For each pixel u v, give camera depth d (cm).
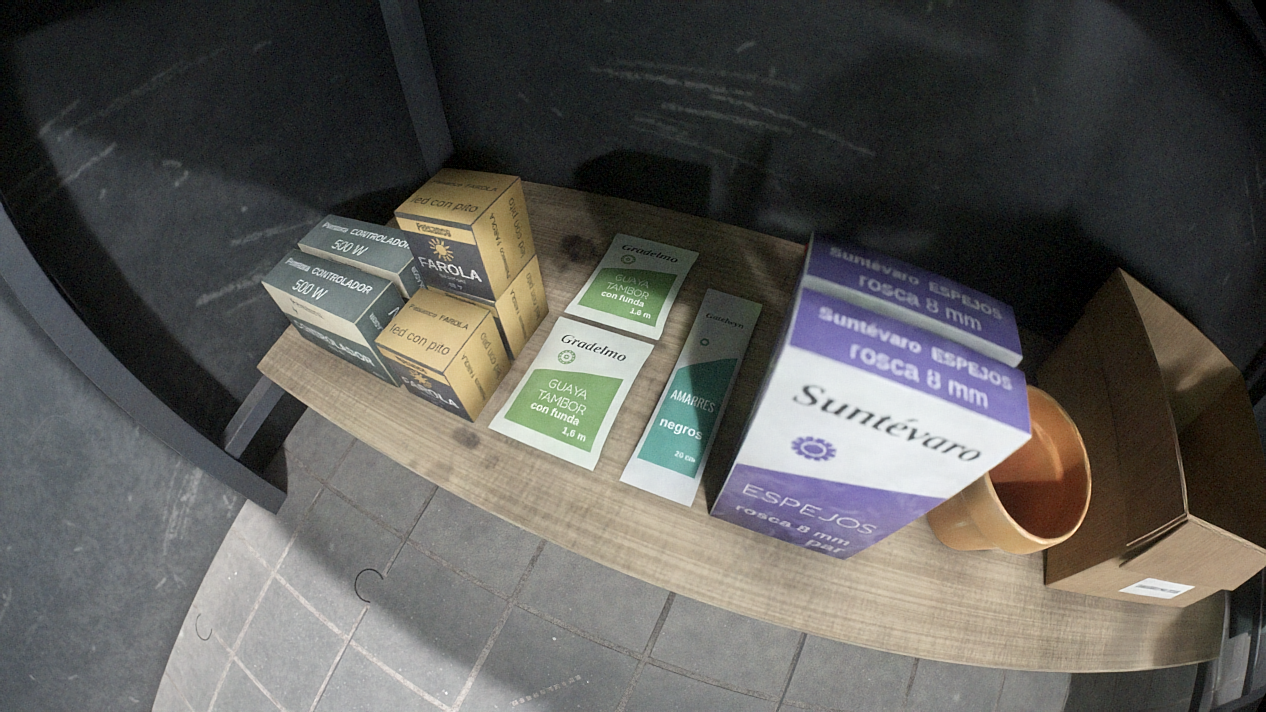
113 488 30.3
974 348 18.6
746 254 56.8
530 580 49.8
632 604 47.9
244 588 46.0
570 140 63.7
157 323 35.4
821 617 31.5
